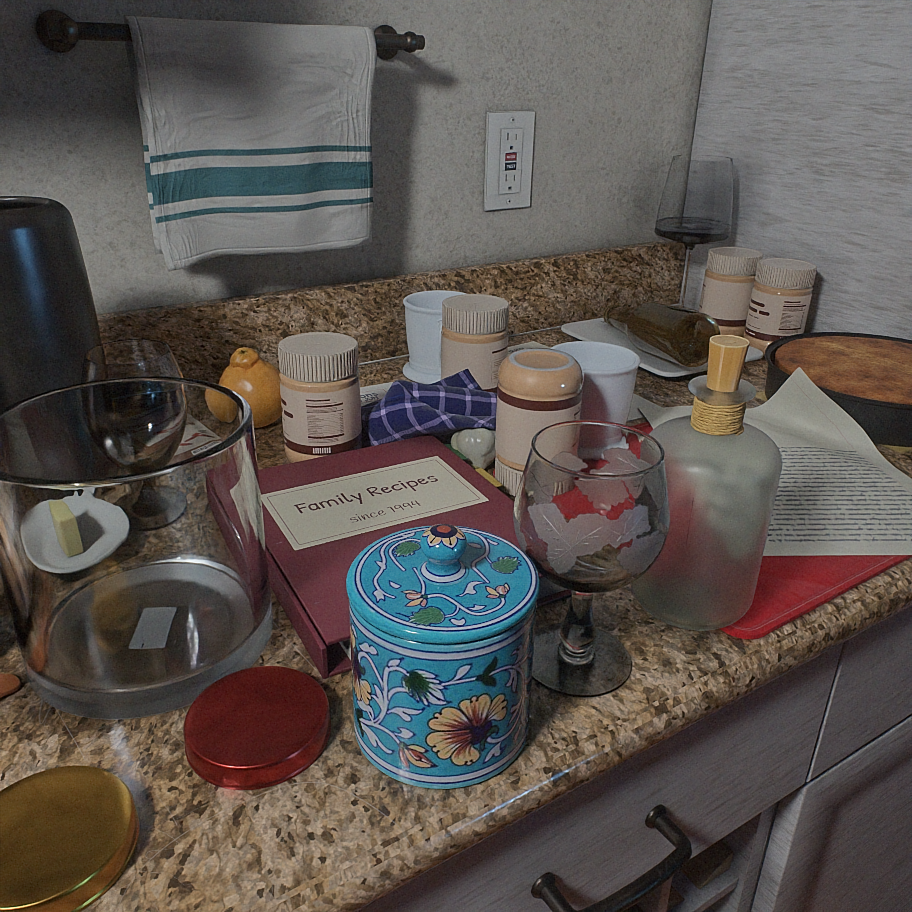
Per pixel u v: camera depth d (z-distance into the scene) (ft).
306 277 3.097
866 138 3.193
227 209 2.604
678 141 3.852
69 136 2.507
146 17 2.332
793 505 2.258
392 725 1.343
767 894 2.447
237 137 2.533
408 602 1.300
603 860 1.748
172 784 1.383
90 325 2.074
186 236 2.565
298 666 1.653
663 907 2.210
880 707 2.293
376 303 3.221
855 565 1.995
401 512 2.041
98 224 2.642
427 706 1.300
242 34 2.448
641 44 3.527
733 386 1.573
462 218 3.371
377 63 2.935
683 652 1.711
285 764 1.378
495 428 2.425
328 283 3.156
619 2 3.387
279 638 1.731
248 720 1.454
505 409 2.195
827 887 2.712
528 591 1.336
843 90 3.228
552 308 3.727
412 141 3.121
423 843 1.313
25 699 1.560
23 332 1.929
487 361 2.730
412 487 2.162
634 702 1.575
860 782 2.437
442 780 1.368
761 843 2.382
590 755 1.485
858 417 2.639
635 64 3.550
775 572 1.962
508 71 3.230
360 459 2.310
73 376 2.042
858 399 2.600
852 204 3.298
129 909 1.182
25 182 2.491
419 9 2.944
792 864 2.387
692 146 3.899
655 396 3.023
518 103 3.309
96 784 1.324
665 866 1.668
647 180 3.840
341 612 1.670
